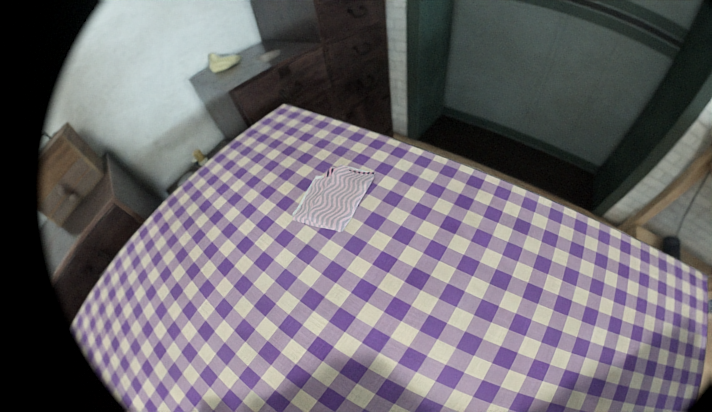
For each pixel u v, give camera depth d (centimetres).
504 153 162.2
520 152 163.1
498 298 33.9
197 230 40.8
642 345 25.2
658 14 58.8
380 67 116.6
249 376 25.1
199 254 37.5
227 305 32.0
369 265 37.8
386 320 32.3
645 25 67.5
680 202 85.2
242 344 28.2
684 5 46.2
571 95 122.8
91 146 45.4
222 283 34.4
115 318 25.4
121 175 52.0
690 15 47.3
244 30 82.8
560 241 39.6
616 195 110.6
